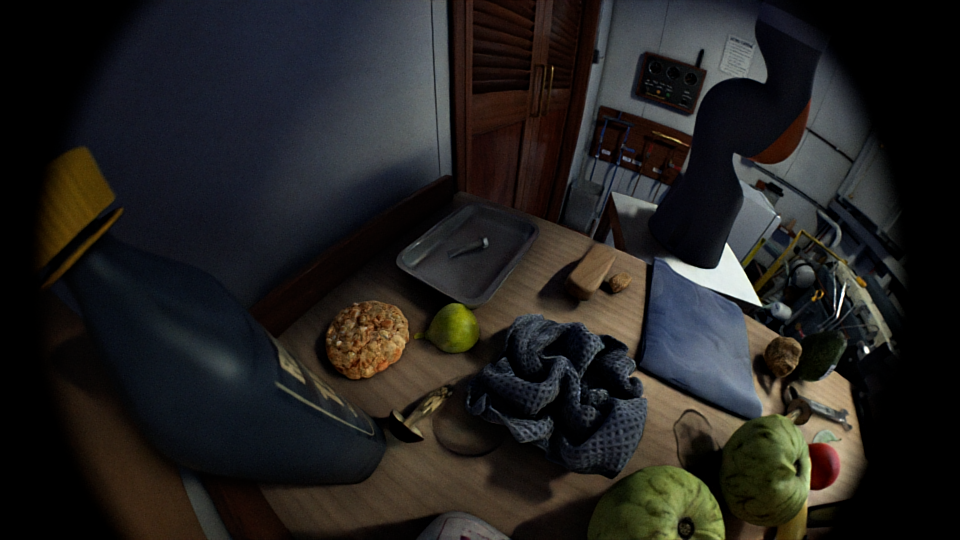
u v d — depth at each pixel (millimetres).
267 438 61
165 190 122
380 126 304
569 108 1265
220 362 51
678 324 250
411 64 286
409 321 267
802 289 674
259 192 208
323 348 239
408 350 242
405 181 399
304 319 263
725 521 98
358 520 132
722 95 276
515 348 215
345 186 305
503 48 540
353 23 189
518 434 150
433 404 189
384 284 304
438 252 341
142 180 100
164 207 126
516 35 569
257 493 124
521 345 214
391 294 293
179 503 57
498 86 625
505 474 163
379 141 316
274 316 230
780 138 225
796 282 671
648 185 1692
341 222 325
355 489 149
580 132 1428
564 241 367
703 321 250
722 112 290
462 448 179
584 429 151
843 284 426
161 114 92
